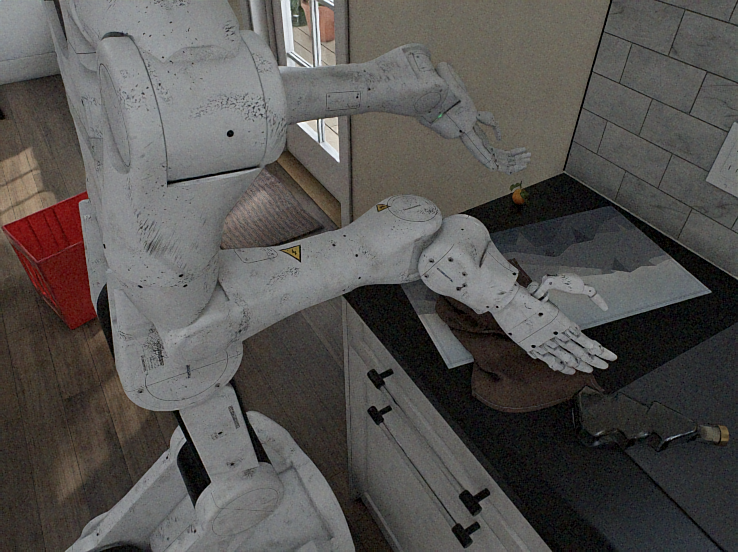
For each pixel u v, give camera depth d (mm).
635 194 1160
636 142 1116
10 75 3758
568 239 1116
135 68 334
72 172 2982
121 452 1783
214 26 354
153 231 410
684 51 974
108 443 1807
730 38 906
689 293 1004
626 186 1172
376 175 2130
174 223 408
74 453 1781
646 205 1146
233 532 1039
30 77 3824
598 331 939
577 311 969
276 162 3073
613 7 1058
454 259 691
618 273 1042
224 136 366
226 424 896
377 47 1812
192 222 414
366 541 1584
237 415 898
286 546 1282
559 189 1250
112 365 2038
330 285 655
